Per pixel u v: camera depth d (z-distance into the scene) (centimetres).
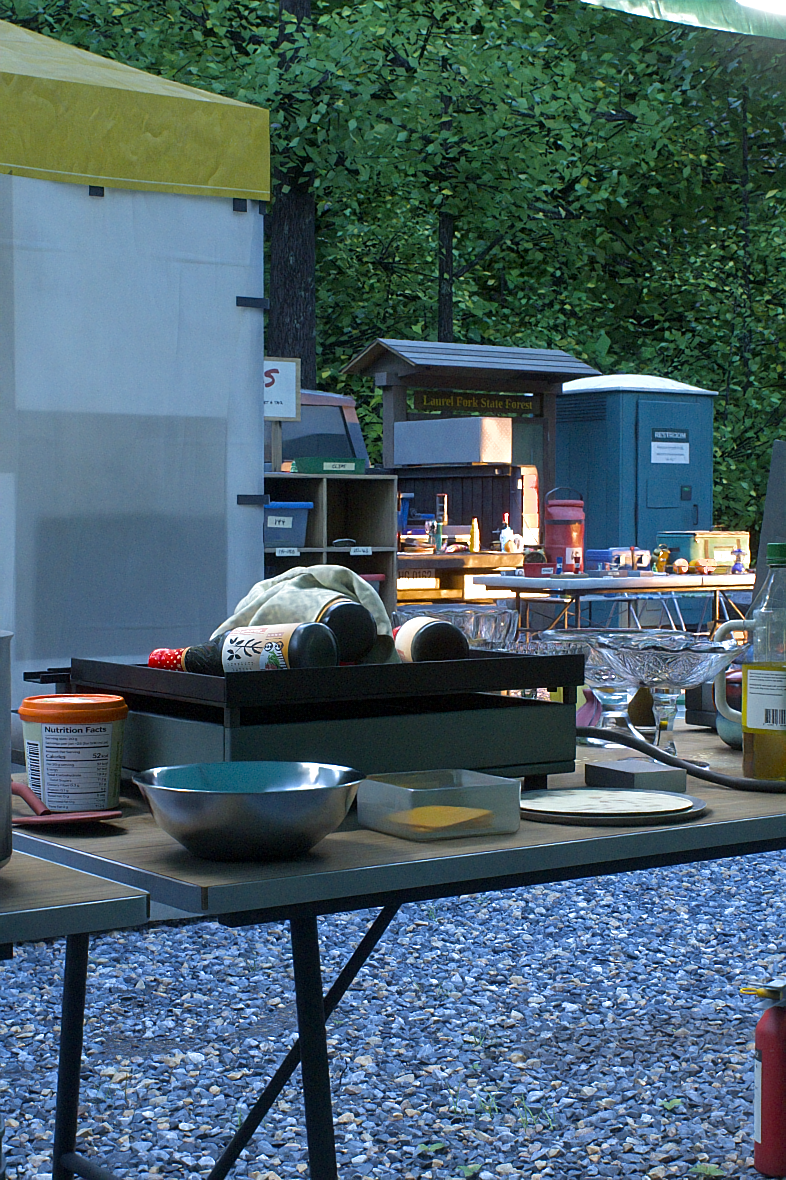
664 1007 426.2
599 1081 369.5
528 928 506.3
